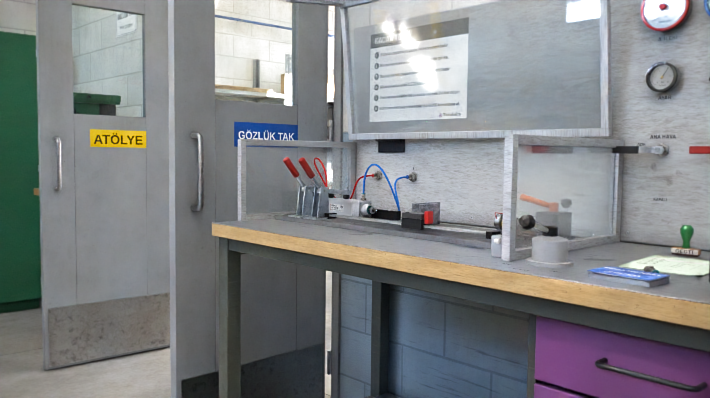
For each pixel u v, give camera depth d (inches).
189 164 88.50
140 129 139.25
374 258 57.79
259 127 96.26
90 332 134.90
